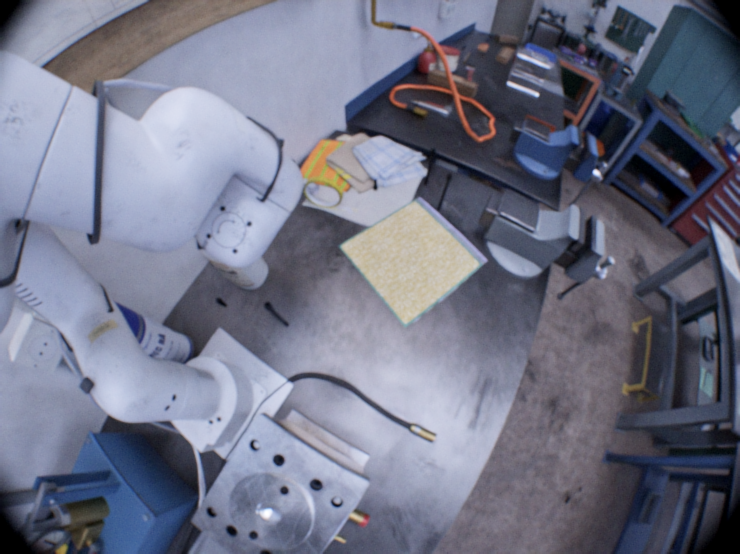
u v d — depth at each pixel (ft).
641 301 4.489
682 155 4.520
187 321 1.622
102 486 0.636
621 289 4.666
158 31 0.679
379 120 2.588
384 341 1.582
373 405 1.379
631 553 1.684
